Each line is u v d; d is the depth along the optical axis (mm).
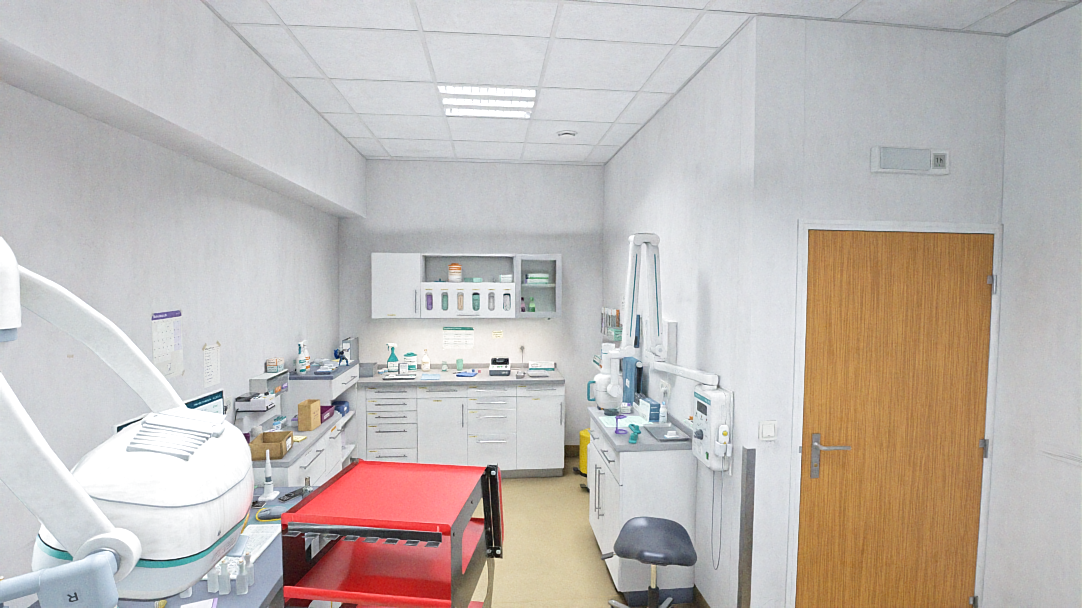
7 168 1435
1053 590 2008
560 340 4958
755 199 2118
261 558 1794
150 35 1682
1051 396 2034
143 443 450
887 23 2125
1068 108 1965
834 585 2226
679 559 2250
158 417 505
